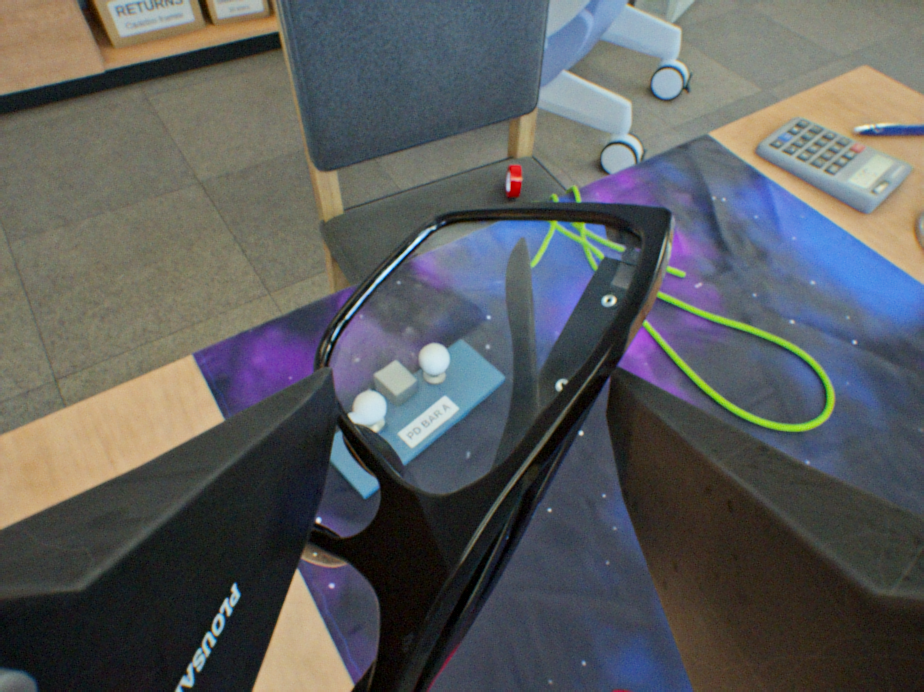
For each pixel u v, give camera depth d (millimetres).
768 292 563
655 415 77
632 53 2323
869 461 462
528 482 82
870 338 538
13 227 1553
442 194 1018
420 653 74
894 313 558
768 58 2369
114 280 1472
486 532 78
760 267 583
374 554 83
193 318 1420
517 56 929
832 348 528
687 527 71
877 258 602
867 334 540
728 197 644
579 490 431
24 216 1579
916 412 493
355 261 918
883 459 464
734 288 563
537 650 366
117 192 1659
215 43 1975
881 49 2472
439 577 76
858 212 645
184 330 1397
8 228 1550
